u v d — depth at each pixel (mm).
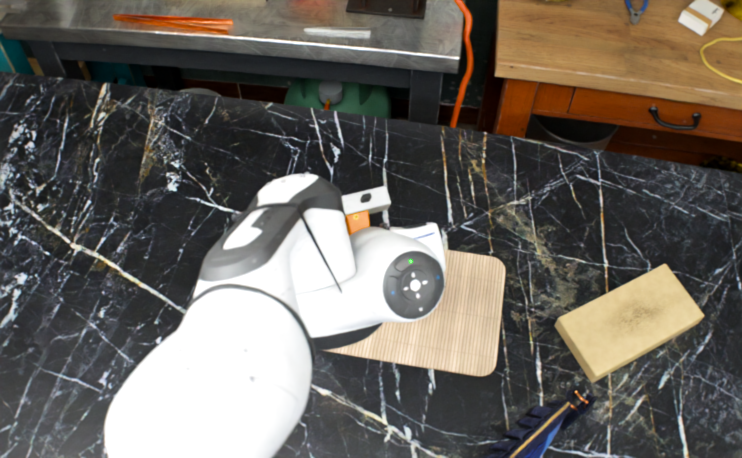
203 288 527
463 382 1062
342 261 702
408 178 1282
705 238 1210
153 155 1311
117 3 1410
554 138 1751
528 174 1289
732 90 1277
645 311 1096
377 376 1068
